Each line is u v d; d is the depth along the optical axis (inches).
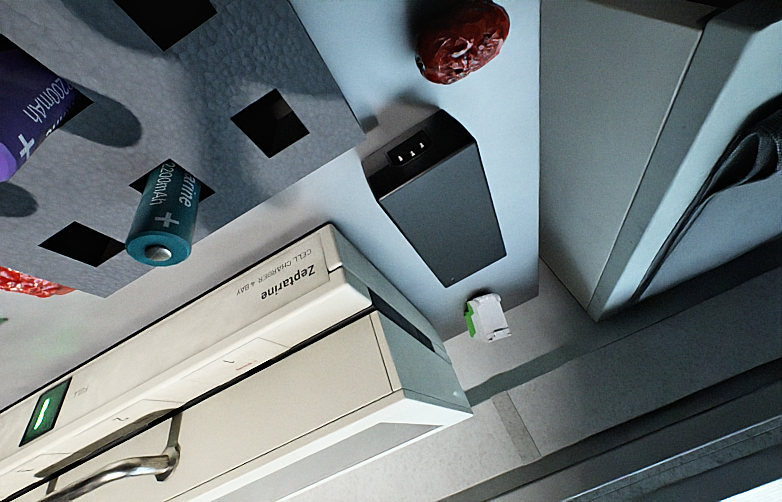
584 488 13.22
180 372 7.13
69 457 8.40
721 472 14.29
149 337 8.26
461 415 11.44
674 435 12.97
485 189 6.86
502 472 14.50
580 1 6.90
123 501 7.58
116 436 8.37
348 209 8.14
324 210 7.89
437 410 8.63
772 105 5.99
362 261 8.69
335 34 5.09
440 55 4.96
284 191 7.07
